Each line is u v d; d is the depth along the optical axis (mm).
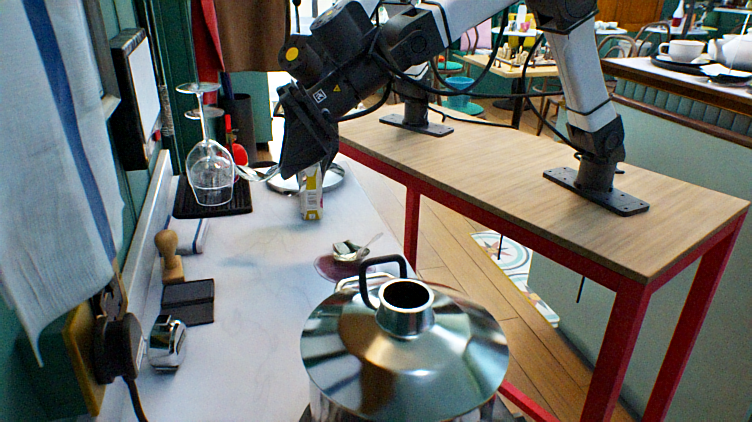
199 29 2018
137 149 687
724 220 831
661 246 751
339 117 620
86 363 368
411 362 332
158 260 756
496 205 869
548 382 1721
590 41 752
